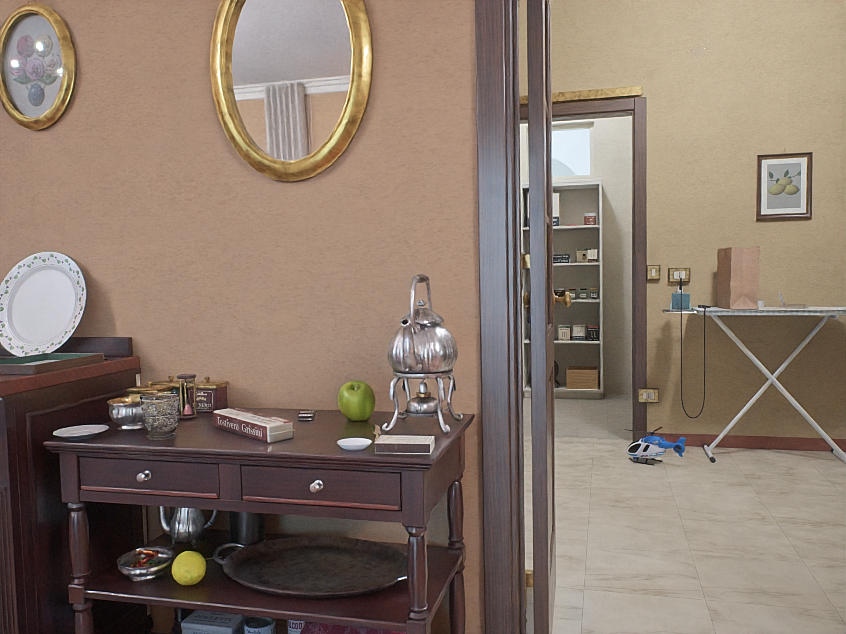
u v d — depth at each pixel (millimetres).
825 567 2619
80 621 1612
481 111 1735
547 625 1948
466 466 1819
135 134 1989
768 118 4219
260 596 1555
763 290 4289
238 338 1953
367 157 1828
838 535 2927
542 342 1899
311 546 1824
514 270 1777
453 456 1682
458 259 1788
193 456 1491
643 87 4378
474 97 1751
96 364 1847
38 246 2093
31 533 1641
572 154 6466
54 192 2067
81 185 2043
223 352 1967
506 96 1731
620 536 2965
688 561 2698
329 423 1710
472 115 1755
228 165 1925
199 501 1513
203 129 1936
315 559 1744
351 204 1847
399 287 1830
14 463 1594
